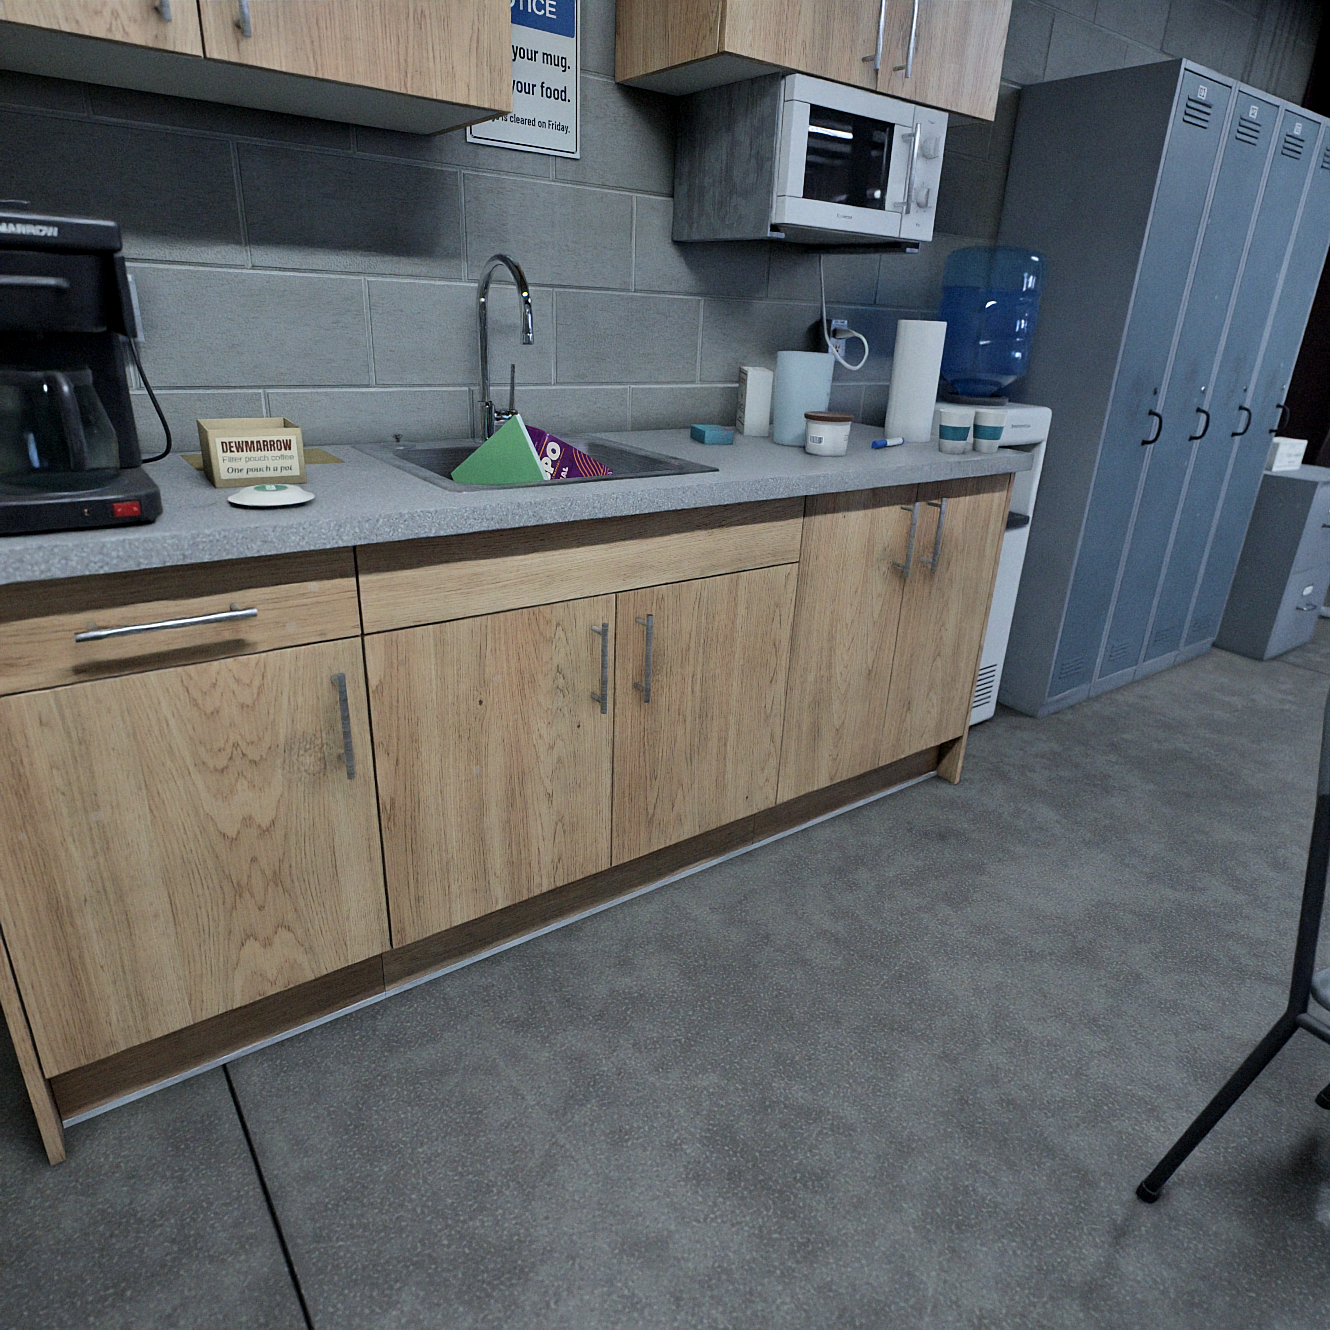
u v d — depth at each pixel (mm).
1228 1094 1185
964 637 2256
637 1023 1589
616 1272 1179
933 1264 1209
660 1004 1635
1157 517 2927
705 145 1896
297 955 1410
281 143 1540
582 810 1672
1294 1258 1240
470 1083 1451
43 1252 1168
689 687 1734
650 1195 1283
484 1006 1610
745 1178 1315
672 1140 1369
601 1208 1261
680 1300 1149
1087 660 2959
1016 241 2652
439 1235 1214
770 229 1841
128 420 1197
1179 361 2685
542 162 1814
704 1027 1588
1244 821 2349
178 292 1518
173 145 1449
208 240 1519
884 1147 1375
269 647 1228
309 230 1604
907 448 2086
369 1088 1432
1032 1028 1623
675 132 1966
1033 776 2528
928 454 2009
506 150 1764
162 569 1118
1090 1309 1163
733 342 2245
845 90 1754
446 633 1383
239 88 1348
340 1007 1568
